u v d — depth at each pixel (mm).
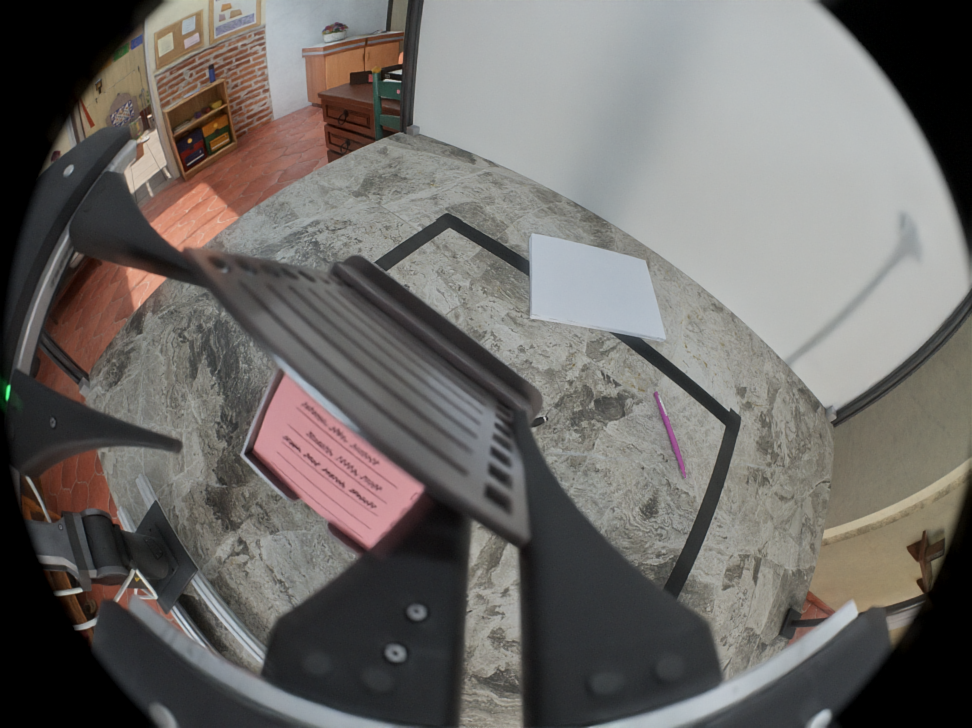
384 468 118
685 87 397
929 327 227
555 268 607
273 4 1171
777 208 443
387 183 695
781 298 557
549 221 699
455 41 552
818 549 409
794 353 604
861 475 629
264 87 1993
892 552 398
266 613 284
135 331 418
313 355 51
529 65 535
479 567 370
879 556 467
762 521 436
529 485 67
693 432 503
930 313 214
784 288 537
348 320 75
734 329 648
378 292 109
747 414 541
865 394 466
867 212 276
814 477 494
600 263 636
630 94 477
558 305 566
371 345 72
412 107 774
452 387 87
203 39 923
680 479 460
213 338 450
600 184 681
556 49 473
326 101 1113
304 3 1418
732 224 541
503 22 464
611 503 431
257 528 338
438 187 707
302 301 64
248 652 243
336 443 117
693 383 551
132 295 1232
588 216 737
